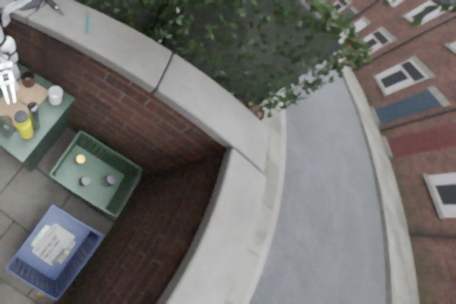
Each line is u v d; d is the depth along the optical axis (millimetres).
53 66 1079
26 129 892
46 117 1087
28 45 1057
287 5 351
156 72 724
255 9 438
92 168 1551
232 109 675
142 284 584
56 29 796
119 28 820
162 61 752
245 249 437
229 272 409
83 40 773
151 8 790
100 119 1224
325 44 306
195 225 577
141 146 1155
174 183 950
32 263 1231
